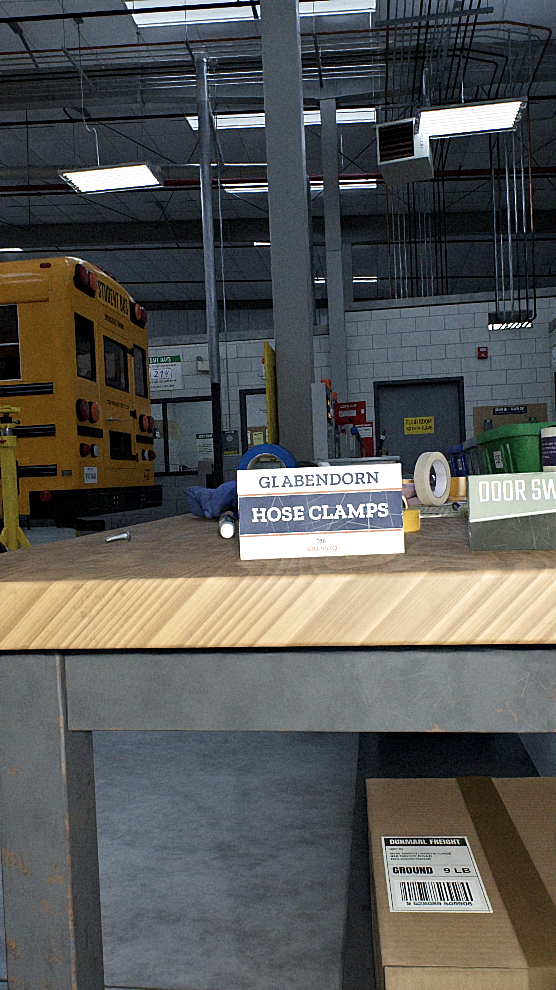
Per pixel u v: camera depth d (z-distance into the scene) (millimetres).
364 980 966
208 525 877
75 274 6531
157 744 2427
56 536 12930
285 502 486
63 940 485
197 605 406
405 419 10482
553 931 678
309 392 4355
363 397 10395
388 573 393
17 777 487
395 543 485
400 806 946
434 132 8875
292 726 466
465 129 8831
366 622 393
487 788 987
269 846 1723
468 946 662
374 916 869
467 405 10201
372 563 436
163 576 418
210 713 473
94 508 6550
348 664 460
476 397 10182
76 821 497
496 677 448
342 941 1360
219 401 9108
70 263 6523
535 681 445
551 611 380
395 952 658
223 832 1801
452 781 1014
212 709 473
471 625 385
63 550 618
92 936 515
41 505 6345
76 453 6419
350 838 1744
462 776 1596
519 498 469
